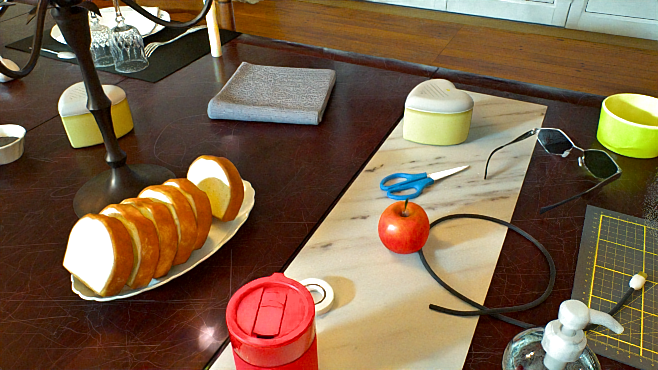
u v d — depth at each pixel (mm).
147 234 536
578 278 572
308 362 422
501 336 514
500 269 588
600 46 3096
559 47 3093
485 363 490
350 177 739
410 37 3263
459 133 785
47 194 717
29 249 627
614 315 530
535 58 2965
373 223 654
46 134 850
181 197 582
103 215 545
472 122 858
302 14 3658
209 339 517
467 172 741
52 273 594
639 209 671
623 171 741
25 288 576
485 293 557
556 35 3239
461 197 694
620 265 587
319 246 621
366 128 850
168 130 855
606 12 3209
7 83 1013
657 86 2651
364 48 3127
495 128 841
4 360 500
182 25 571
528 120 860
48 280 585
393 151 789
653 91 2606
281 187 722
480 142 806
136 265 534
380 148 797
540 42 3162
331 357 496
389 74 1020
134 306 553
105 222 521
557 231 639
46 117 898
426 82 810
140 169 739
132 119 854
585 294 554
